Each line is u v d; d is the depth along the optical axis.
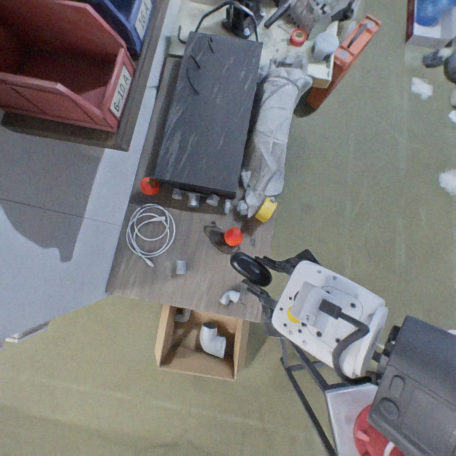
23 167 0.311
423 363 0.152
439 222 1.540
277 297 1.453
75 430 1.322
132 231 0.620
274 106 0.600
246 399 1.353
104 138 0.268
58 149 0.364
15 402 1.345
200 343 1.397
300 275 0.259
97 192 0.489
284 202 1.559
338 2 0.664
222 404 1.348
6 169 0.288
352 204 1.559
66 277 0.439
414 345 0.160
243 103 0.600
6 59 0.258
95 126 0.259
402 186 1.582
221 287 0.596
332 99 1.695
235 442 1.315
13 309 0.335
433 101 1.696
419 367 0.152
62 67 0.275
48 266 0.388
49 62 0.276
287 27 0.735
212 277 0.600
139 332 1.414
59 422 1.329
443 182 1.589
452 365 0.144
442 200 1.567
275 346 1.404
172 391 1.359
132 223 0.624
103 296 0.598
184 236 0.618
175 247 0.613
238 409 1.344
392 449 0.562
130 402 1.348
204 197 0.637
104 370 1.377
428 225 1.537
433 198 1.569
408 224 1.537
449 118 1.673
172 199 0.636
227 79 0.612
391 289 1.465
